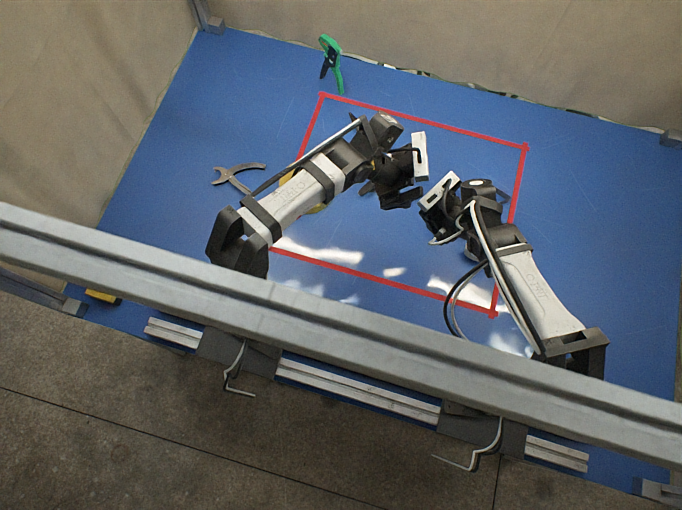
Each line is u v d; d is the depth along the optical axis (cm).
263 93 138.0
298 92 138.2
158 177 128.4
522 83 133.5
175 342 110.4
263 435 190.8
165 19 128.6
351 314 33.1
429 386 31.6
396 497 183.6
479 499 183.6
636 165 130.7
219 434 190.8
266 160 130.4
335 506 182.4
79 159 110.7
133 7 114.2
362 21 130.4
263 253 69.8
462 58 130.3
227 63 141.6
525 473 186.8
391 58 138.9
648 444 30.4
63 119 102.3
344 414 193.7
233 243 74.1
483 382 31.7
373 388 106.2
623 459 105.3
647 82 120.3
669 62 113.3
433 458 188.4
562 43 117.3
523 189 127.9
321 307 33.3
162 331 110.2
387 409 105.0
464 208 81.2
